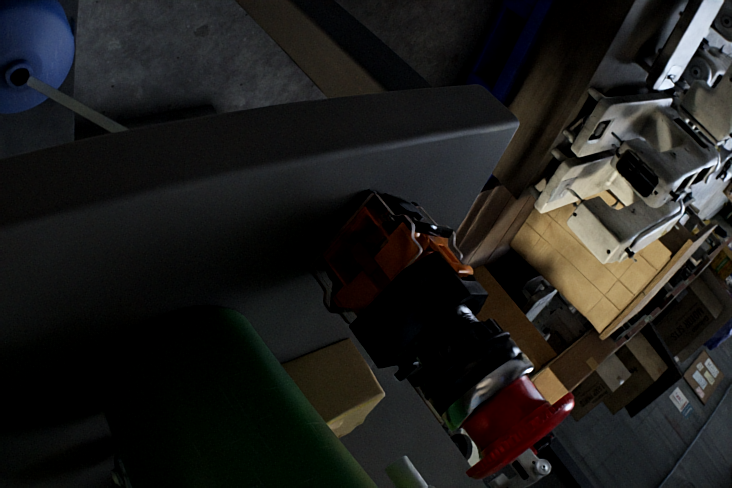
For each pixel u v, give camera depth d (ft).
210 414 0.470
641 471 17.426
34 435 0.555
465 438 4.259
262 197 0.485
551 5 4.224
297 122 0.510
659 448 18.359
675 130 4.676
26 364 0.458
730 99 3.863
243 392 0.494
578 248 6.845
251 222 0.503
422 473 2.456
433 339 0.531
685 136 4.602
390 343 0.543
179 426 0.464
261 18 0.844
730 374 22.548
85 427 0.609
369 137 0.527
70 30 1.853
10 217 0.347
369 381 0.808
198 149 0.448
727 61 5.460
